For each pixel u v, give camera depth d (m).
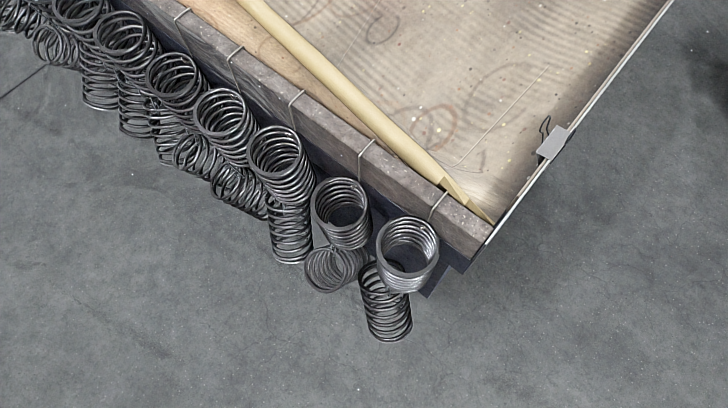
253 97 0.711
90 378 1.296
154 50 0.781
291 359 1.312
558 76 0.701
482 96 0.688
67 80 1.666
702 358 1.316
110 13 0.760
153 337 1.336
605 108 1.623
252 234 1.451
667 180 1.520
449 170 0.642
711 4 1.792
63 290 1.387
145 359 1.314
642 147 1.565
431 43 0.725
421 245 0.691
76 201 1.493
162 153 0.975
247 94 0.723
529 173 0.640
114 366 1.307
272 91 0.640
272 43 0.730
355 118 0.679
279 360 1.311
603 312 1.362
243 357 1.314
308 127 0.650
